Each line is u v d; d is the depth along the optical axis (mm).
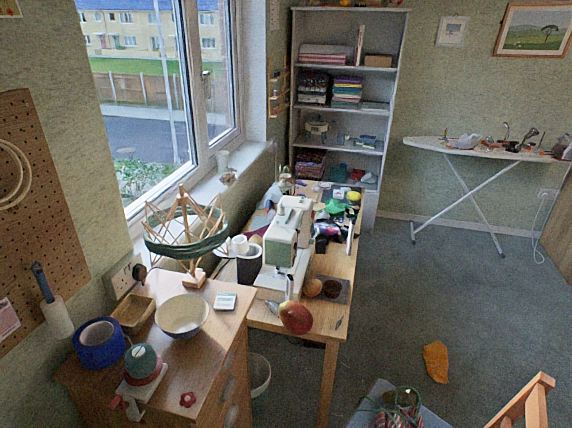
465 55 2631
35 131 721
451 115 2856
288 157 3227
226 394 1034
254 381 1823
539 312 2346
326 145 2929
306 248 1570
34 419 848
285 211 1440
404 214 3370
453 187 3135
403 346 2089
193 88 1673
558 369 1967
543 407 887
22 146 699
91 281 969
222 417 1074
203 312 989
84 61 841
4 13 651
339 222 1913
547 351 2071
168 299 990
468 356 2031
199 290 1126
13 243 709
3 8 649
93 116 893
